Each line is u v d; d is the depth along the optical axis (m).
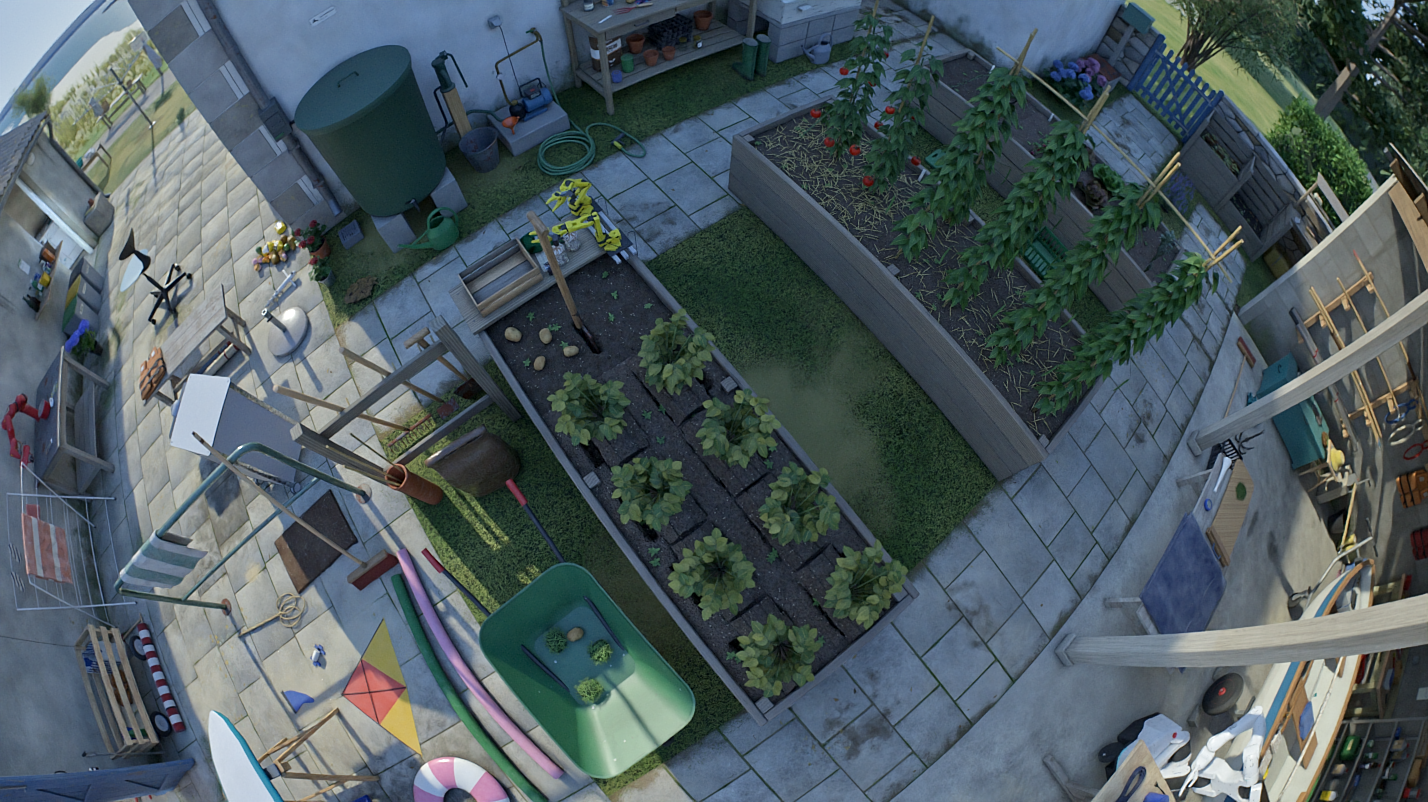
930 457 2.916
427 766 2.213
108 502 2.632
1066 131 1.615
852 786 2.279
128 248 2.550
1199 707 2.202
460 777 2.194
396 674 2.440
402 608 2.525
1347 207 2.758
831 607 2.062
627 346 2.620
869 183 2.623
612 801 2.253
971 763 2.287
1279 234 3.146
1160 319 1.643
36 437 2.009
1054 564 2.681
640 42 3.723
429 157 2.988
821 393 3.042
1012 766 2.256
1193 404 3.059
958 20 4.317
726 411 2.256
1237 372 3.183
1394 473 1.698
